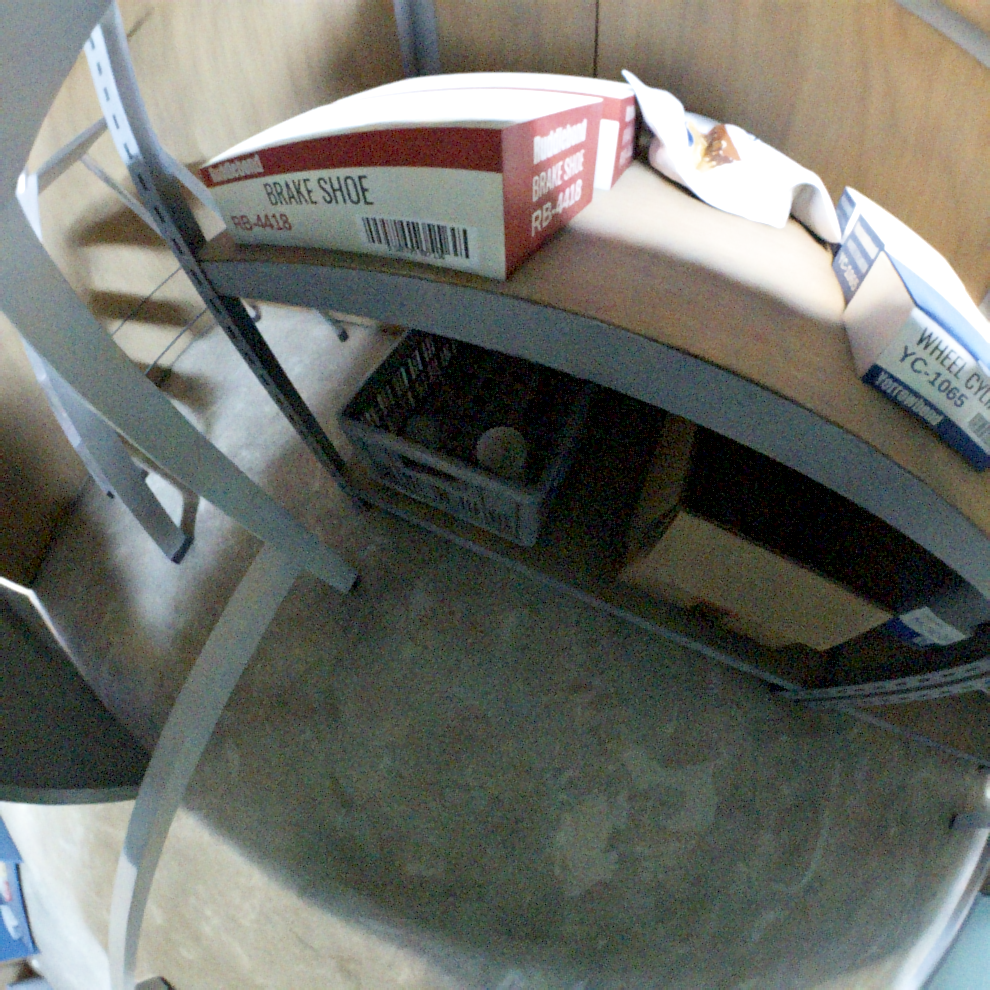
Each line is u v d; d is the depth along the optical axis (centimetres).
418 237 18.0
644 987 35.5
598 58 25.2
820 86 13.9
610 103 17.3
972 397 10.6
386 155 13.9
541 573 56.1
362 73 33.7
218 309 30.0
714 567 36.1
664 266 19.0
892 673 32.9
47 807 42.7
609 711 56.6
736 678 57.0
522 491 42.1
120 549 72.0
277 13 18.7
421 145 12.9
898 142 12.5
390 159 14.0
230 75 31.3
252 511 37.2
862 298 15.2
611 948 40.2
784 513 57.3
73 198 36.5
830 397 14.9
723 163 22.7
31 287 9.3
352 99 21.5
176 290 85.8
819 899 37.2
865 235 15.1
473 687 59.2
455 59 30.0
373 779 53.6
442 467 45.5
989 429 10.7
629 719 55.9
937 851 31.1
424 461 46.4
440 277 18.9
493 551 57.8
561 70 28.4
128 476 52.9
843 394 15.0
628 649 60.3
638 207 22.6
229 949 37.4
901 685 29.5
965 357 9.5
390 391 56.3
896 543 30.0
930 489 12.9
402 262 19.9
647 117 19.8
